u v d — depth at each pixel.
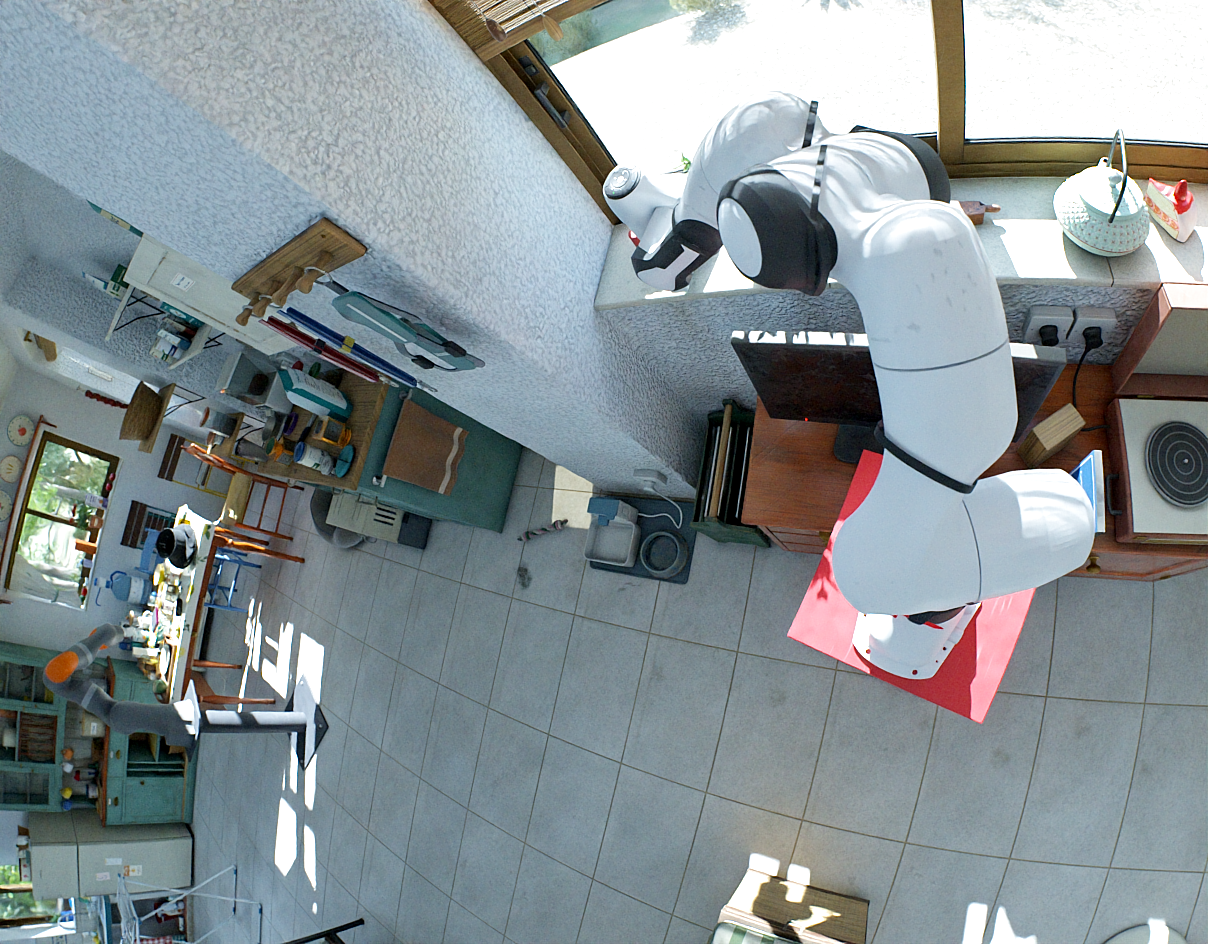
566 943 1.430
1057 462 0.750
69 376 2.409
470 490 2.042
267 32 0.416
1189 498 0.525
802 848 1.216
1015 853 0.894
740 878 1.266
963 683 0.579
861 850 1.129
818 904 1.013
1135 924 0.599
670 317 1.098
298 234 0.603
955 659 0.597
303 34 0.456
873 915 1.026
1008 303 0.718
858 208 0.309
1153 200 0.477
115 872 2.350
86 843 2.231
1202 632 0.787
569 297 1.012
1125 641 0.926
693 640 1.635
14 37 0.218
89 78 0.301
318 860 2.205
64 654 1.537
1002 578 0.333
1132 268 0.513
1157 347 0.558
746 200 0.329
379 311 0.679
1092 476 0.583
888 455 0.370
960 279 0.261
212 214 0.573
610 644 1.785
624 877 1.442
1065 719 0.960
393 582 2.508
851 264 0.320
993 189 0.677
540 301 0.932
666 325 1.136
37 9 0.200
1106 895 0.689
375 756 2.207
